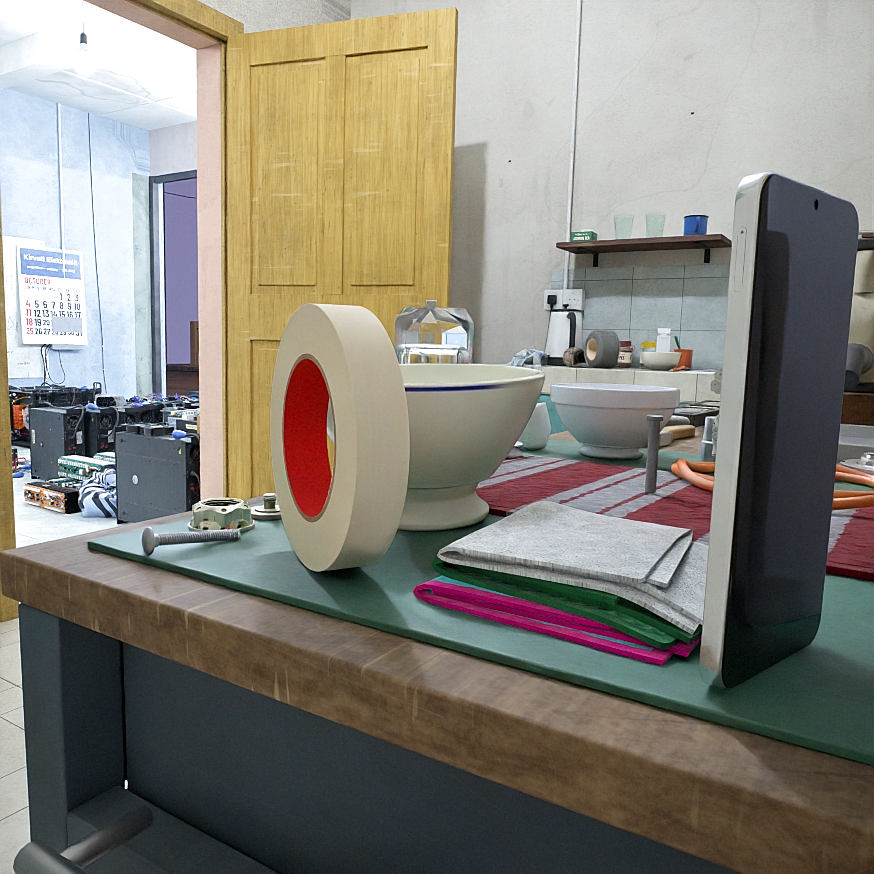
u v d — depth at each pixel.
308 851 0.338
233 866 0.344
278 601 0.326
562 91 3.192
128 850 0.353
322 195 2.969
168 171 7.655
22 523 3.783
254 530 0.433
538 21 3.220
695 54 2.890
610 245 2.935
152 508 3.660
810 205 0.236
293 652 0.279
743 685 0.246
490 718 0.235
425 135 2.807
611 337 2.697
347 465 0.310
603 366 2.729
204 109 3.178
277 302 3.073
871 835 0.179
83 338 7.294
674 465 0.649
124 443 3.733
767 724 0.220
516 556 0.305
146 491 3.673
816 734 0.215
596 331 2.720
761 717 0.224
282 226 3.033
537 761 0.227
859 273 1.224
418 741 0.251
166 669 0.381
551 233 3.281
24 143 6.683
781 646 0.261
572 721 0.228
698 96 2.899
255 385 3.166
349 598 0.321
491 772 0.236
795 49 2.703
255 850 0.357
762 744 0.216
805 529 0.263
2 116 6.499
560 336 3.011
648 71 2.992
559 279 3.272
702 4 2.858
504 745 0.233
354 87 2.868
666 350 2.675
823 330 0.254
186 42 3.096
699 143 2.914
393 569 0.364
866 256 1.218
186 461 3.498
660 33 2.952
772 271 0.225
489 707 0.236
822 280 0.248
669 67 2.947
